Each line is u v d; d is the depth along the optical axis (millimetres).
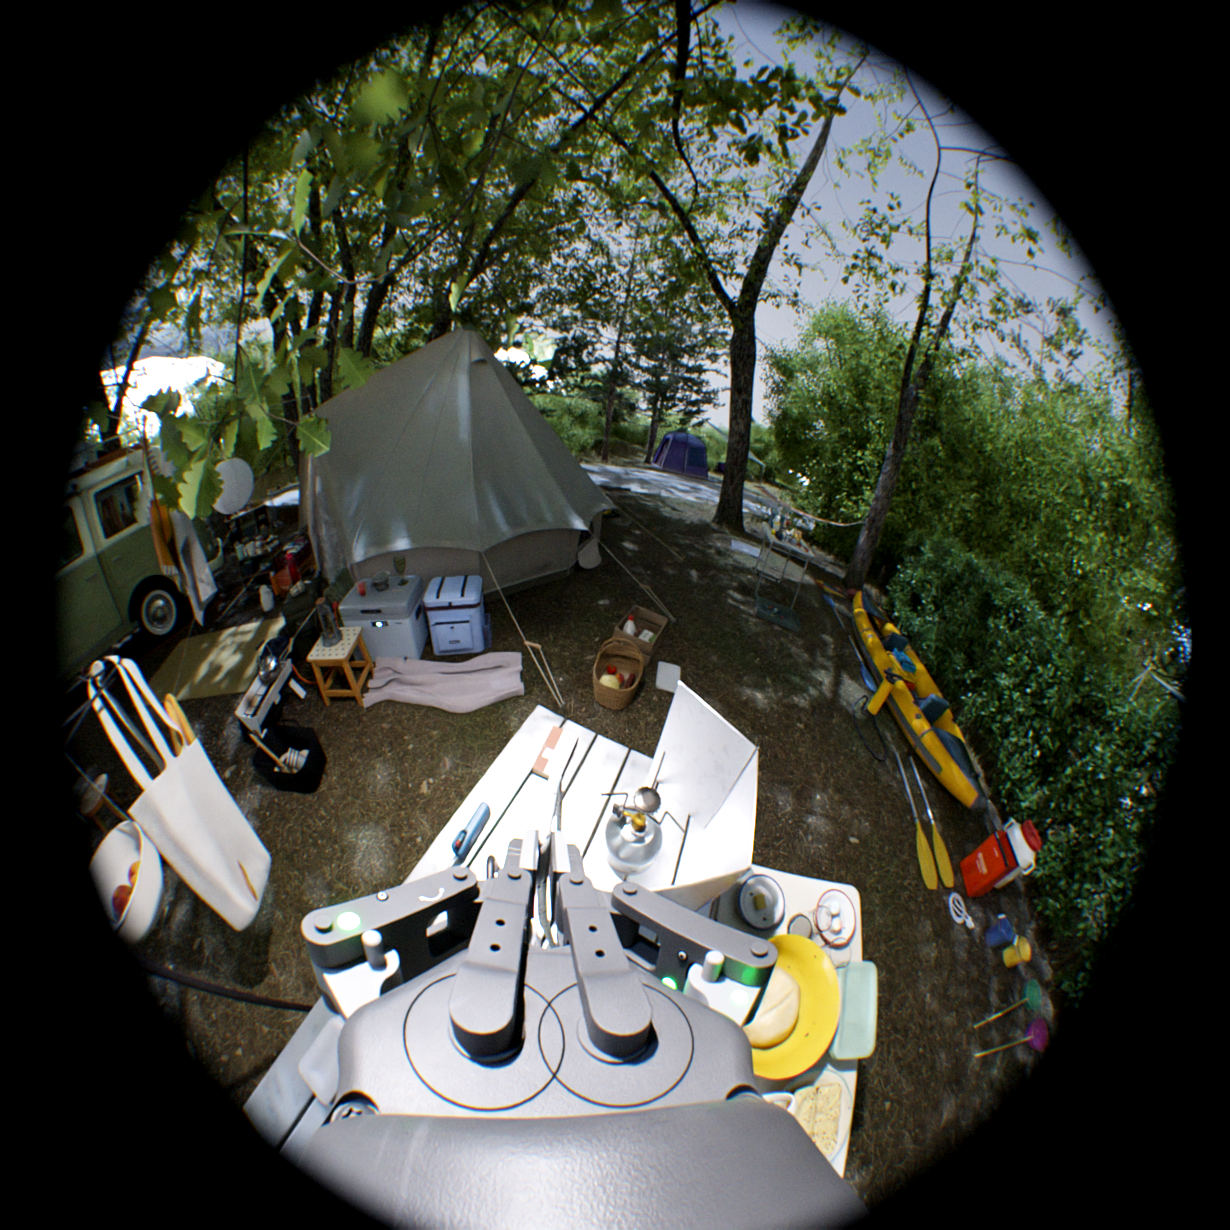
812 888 501
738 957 53
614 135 1329
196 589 493
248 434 278
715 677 2222
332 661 1215
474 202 517
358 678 1563
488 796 519
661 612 2859
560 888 82
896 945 679
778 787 1503
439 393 2266
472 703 1611
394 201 214
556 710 1754
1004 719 1261
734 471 5737
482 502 2252
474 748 1432
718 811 486
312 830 787
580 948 52
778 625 3082
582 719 1736
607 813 542
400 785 1150
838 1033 203
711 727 469
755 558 4909
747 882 512
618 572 3416
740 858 302
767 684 2244
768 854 1184
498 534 2249
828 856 1147
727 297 3749
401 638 1670
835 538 7260
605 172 2241
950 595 2493
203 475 186
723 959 54
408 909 51
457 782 1261
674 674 2170
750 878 518
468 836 423
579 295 2743
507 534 2299
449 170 229
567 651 2198
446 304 3686
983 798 961
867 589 5186
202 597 497
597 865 457
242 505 727
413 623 1711
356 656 1614
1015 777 950
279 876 549
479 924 52
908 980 514
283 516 3602
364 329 3228
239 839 323
